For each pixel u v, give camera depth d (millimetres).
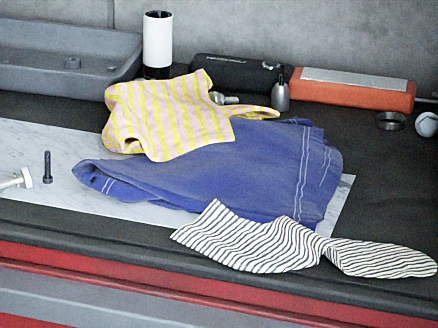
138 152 1199
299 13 1423
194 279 1052
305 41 1435
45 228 1078
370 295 1007
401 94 1334
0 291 1067
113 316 1045
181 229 1069
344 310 1024
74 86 1325
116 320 1046
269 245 1057
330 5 1410
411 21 1391
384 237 1089
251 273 1029
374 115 1339
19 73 1331
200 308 1053
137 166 1165
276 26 1437
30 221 1084
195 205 1094
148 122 1224
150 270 1060
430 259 1052
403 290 1008
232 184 1126
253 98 1366
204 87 1331
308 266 1033
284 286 1019
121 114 1182
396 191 1173
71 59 1417
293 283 1019
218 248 1043
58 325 1108
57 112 1304
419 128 1289
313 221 1083
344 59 1430
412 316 998
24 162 1187
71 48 1453
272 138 1192
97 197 1128
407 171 1214
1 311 1076
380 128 1307
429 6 1379
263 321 1039
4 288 1067
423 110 1358
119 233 1072
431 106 1370
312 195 1138
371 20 1403
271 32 1442
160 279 1061
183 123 1211
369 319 1021
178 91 1307
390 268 1033
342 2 1404
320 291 1012
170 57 1353
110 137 1177
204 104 1270
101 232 1072
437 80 1410
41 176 1162
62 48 1455
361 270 1027
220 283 1046
